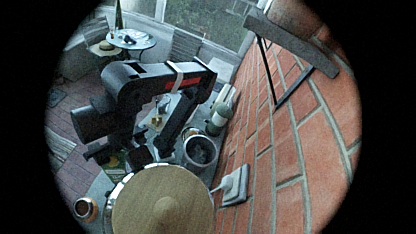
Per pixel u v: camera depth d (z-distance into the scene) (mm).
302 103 272
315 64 201
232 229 312
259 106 508
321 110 213
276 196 231
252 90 699
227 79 1499
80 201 387
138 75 215
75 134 1357
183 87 335
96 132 215
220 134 847
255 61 941
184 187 196
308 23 201
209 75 385
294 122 279
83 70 1837
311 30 213
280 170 253
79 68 1748
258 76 713
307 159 202
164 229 156
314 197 161
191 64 356
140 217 156
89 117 205
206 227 173
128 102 219
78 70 1751
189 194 192
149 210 164
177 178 202
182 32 1762
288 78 375
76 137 1343
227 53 1813
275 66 515
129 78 203
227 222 348
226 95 822
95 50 1608
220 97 850
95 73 1984
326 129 189
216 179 624
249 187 331
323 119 202
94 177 1190
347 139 147
